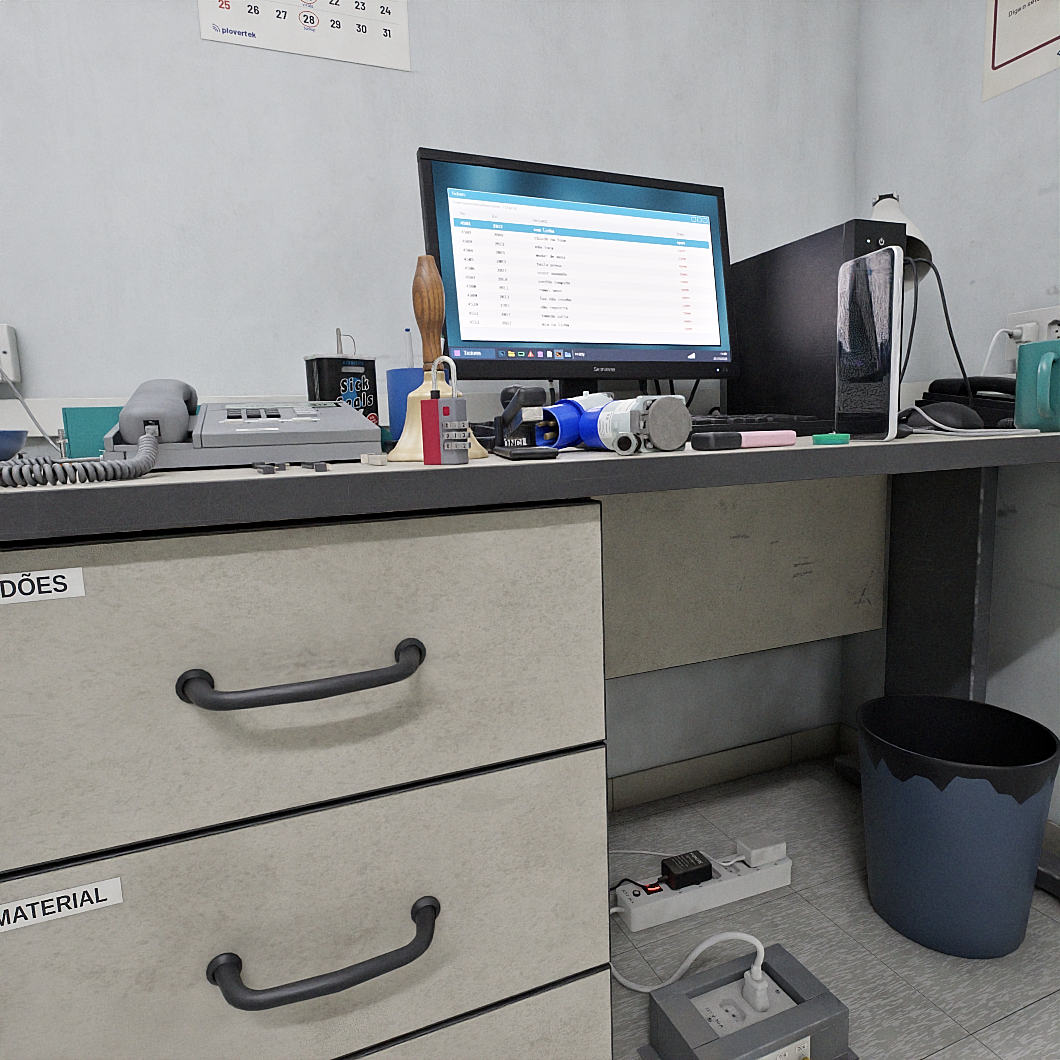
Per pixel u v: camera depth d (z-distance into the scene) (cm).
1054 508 116.2
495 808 50.1
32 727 38.8
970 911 98.0
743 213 137.7
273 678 43.3
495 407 121.0
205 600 41.4
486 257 98.0
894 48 136.1
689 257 111.9
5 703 38.2
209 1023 44.2
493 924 51.1
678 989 86.8
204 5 99.9
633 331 107.3
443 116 114.1
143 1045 42.9
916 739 118.3
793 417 92.6
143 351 102.0
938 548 125.2
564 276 102.8
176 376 103.9
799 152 141.0
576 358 103.3
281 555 42.7
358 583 44.6
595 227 105.1
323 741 44.9
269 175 105.6
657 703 143.2
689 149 131.7
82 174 96.8
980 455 62.0
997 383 98.5
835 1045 83.0
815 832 131.8
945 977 96.8
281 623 43.1
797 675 156.6
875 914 109.5
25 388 97.1
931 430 67.8
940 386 105.7
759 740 154.6
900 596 133.4
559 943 53.5
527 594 49.2
